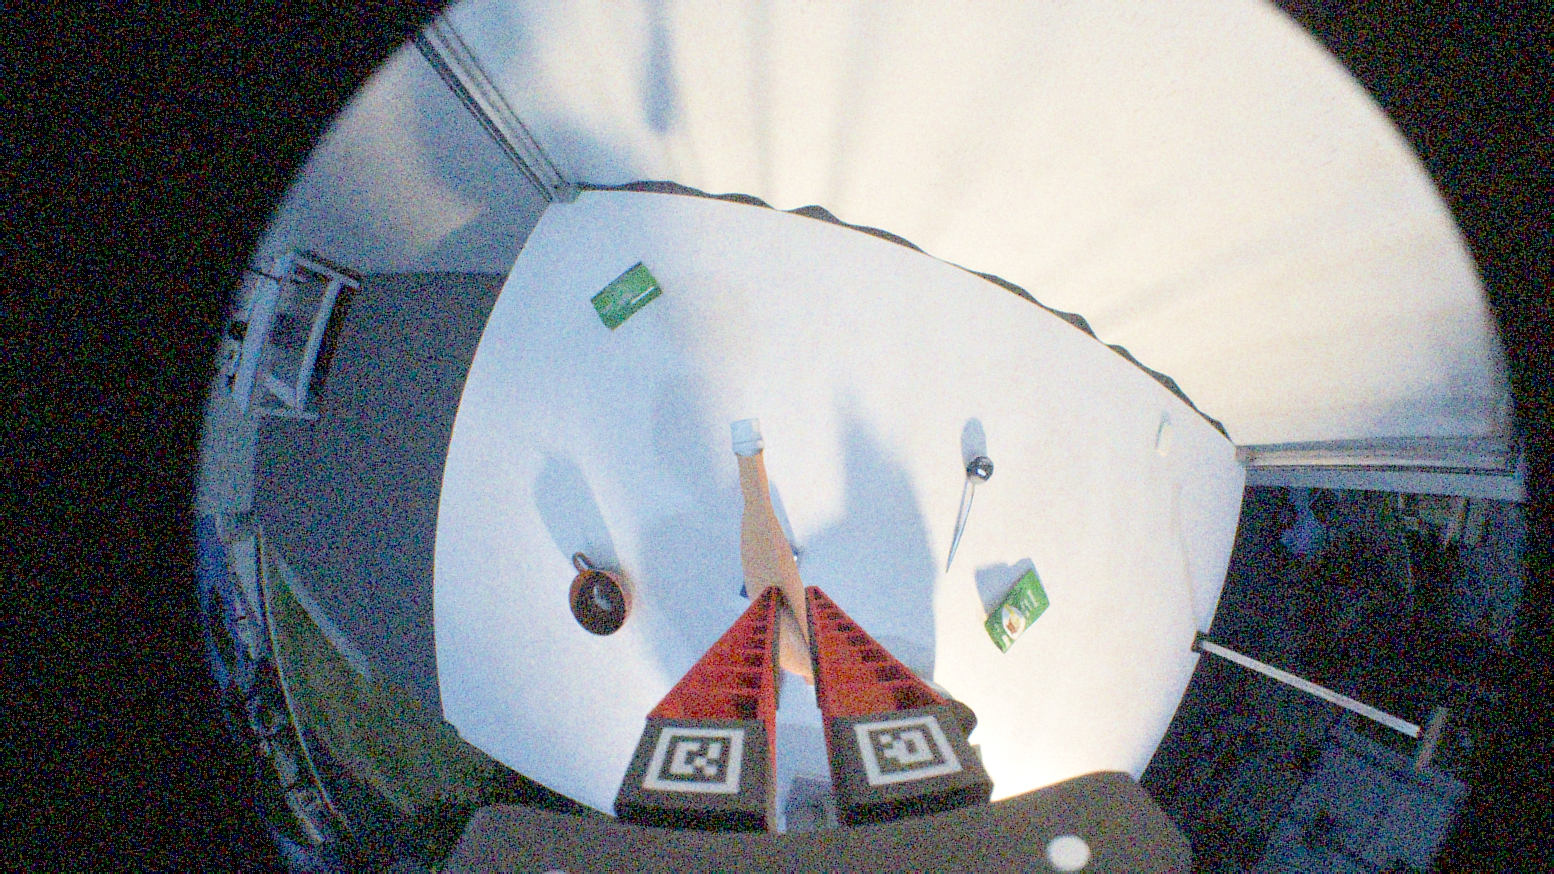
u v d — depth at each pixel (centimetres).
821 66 25.2
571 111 27.1
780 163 43.3
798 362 59.3
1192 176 22.6
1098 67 15.1
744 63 24.4
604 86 24.5
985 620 63.9
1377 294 14.0
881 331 60.6
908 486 63.5
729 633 10.6
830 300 58.9
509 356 50.9
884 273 59.6
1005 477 65.7
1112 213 36.1
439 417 107.5
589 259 51.5
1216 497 75.1
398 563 107.6
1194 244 32.8
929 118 31.1
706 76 25.9
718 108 32.5
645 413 56.5
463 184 41.4
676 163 45.6
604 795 60.6
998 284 70.4
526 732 57.0
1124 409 68.4
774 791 6.6
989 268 60.2
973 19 14.8
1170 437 69.7
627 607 52.8
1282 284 27.2
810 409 60.3
